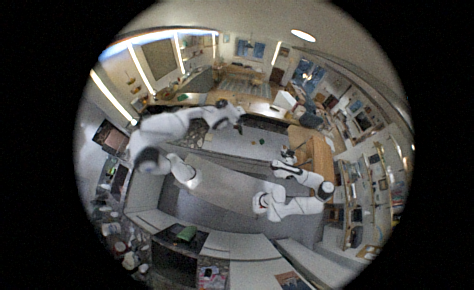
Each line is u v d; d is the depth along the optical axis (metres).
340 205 1.440
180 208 1.284
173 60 1.183
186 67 1.729
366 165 0.940
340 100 3.257
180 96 0.965
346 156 1.666
